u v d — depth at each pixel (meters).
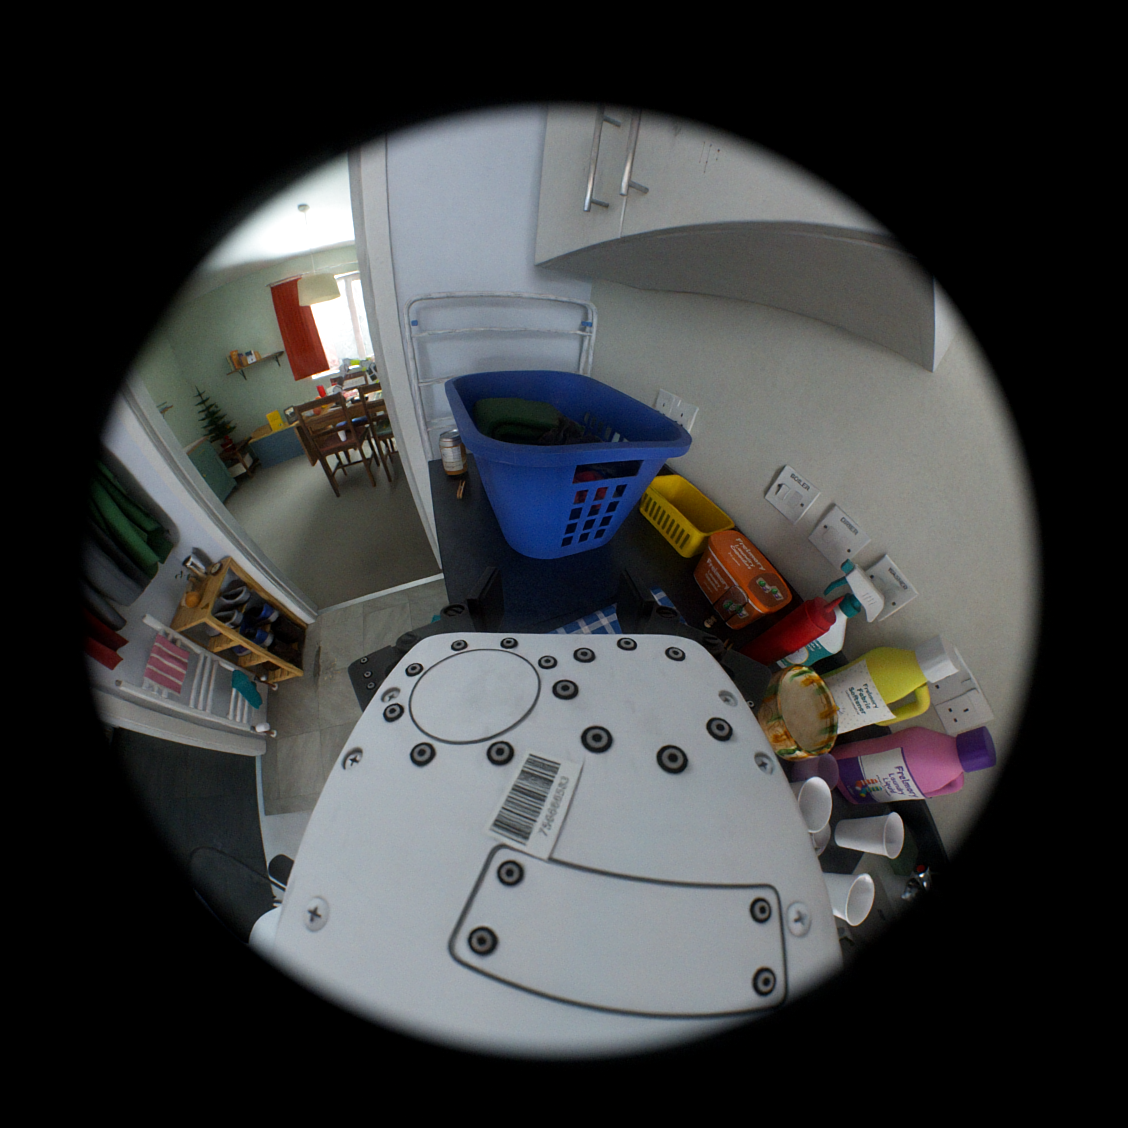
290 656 0.980
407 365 0.623
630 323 0.561
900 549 0.227
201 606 0.530
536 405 0.547
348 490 2.015
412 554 1.619
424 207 0.271
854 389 0.216
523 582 0.458
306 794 0.704
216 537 0.601
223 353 1.175
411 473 0.956
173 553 0.497
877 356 0.162
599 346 0.717
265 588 0.898
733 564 0.407
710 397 0.468
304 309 1.426
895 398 0.168
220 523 0.598
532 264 0.502
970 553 0.128
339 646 1.175
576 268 0.362
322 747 0.856
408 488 2.067
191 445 1.228
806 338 0.241
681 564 0.527
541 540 0.432
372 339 0.560
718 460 0.517
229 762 0.639
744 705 0.051
